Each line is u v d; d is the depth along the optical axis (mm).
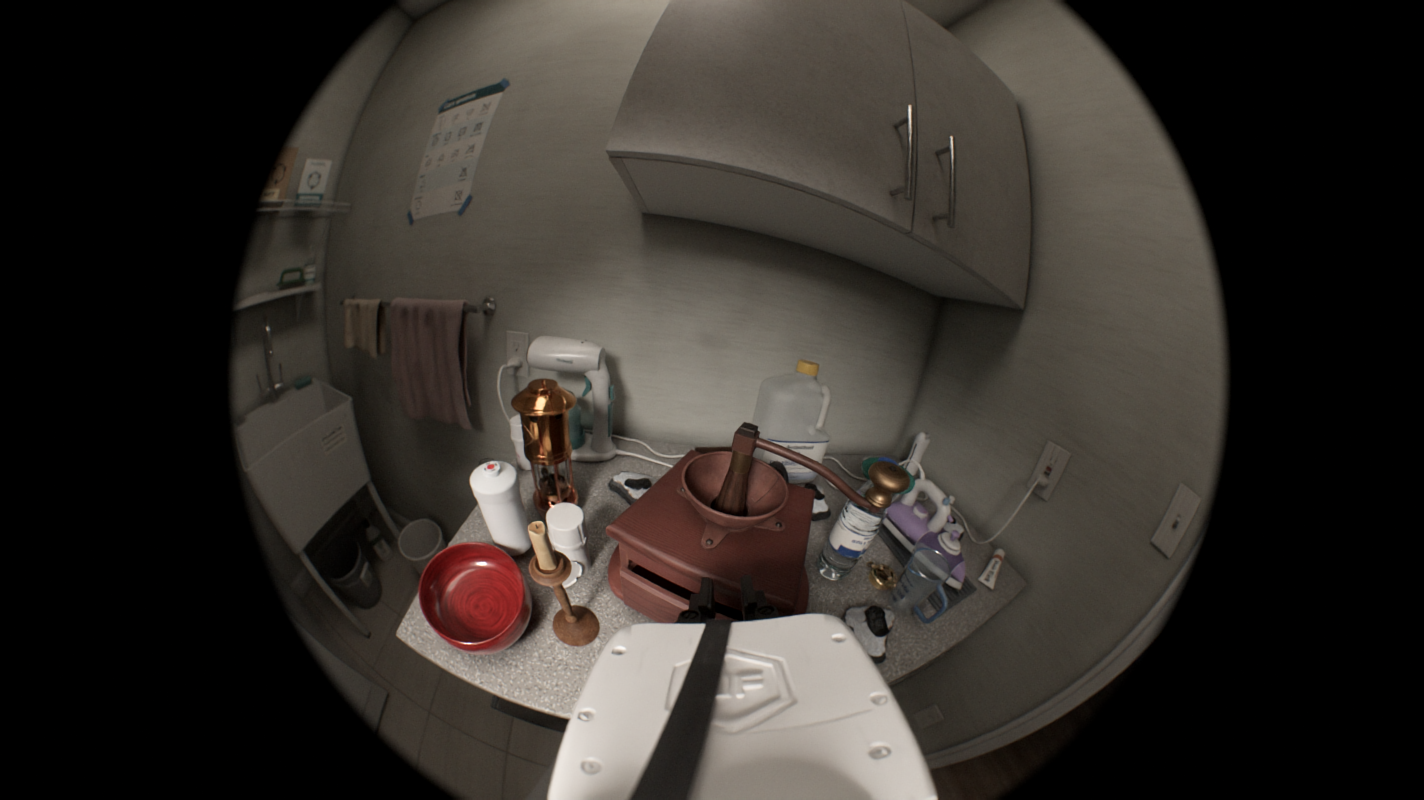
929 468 680
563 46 319
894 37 197
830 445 787
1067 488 254
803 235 525
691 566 219
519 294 542
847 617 271
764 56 219
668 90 227
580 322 589
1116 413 167
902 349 729
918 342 731
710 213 493
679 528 262
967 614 244
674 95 231
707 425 710
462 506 686
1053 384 333
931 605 282
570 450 364
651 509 280
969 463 543
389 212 343
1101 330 208
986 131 268
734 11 179
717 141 261
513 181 450
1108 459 170
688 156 263
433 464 621
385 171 273
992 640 262
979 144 279
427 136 300
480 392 590
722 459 345
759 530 279
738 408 708
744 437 267
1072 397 281
